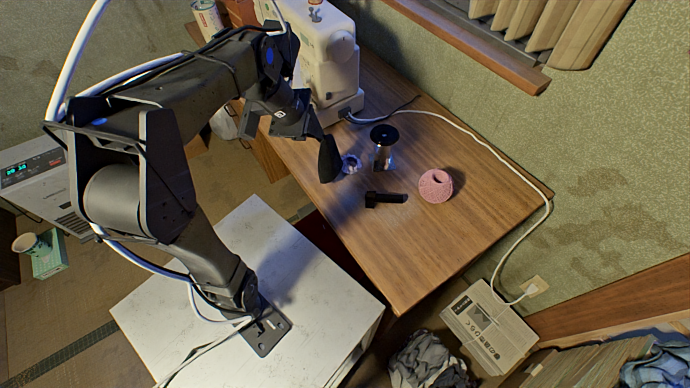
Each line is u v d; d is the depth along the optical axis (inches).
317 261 25.51
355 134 34.63
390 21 38.37
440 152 32.97
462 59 32.03
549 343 44.73
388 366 44.09
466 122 36.00
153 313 23.39
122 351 48.12
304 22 27.05
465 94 34.03
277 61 17.37
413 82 40.45
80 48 9.07
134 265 55.95
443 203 29.40
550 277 37.01
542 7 22.93
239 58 14.04
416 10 31.93
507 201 29.42
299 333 22.46
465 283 53.25
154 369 21.32
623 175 24.49
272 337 21.98
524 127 29.85
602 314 32.58
